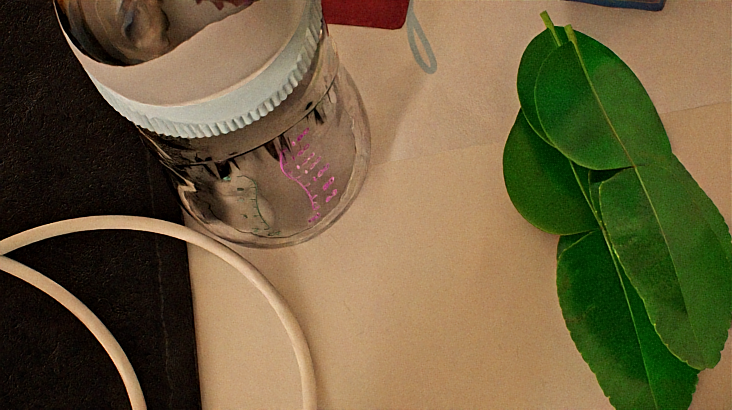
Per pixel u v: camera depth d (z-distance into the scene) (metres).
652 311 0.382
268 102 0.330
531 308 0.413
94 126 0.444
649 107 0.424
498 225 0.422
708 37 0.434
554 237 0.419
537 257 0.418
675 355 0.382
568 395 0.403
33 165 0.442
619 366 0.392
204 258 0.430
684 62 0.432
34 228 0.431
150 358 0.417
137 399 0.409
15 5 0.462
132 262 0.428
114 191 0.436
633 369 0.393
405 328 0.415
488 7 0.446
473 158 0.430
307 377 0.409
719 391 0.399
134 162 0.439
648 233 0.395
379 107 0.439
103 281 0.427
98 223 0.429
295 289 0.423
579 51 0.425
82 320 0.420
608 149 0.409
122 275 0.427
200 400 0.414
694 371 0.395
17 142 0.445
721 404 0.397
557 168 0.418
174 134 0.333
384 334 0.415
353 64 0.445
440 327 0.414
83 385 0.417
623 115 0.418
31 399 0.417
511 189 0.416
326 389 0.412
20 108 0.449
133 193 0.435
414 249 0.423
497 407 0.404
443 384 0.408
